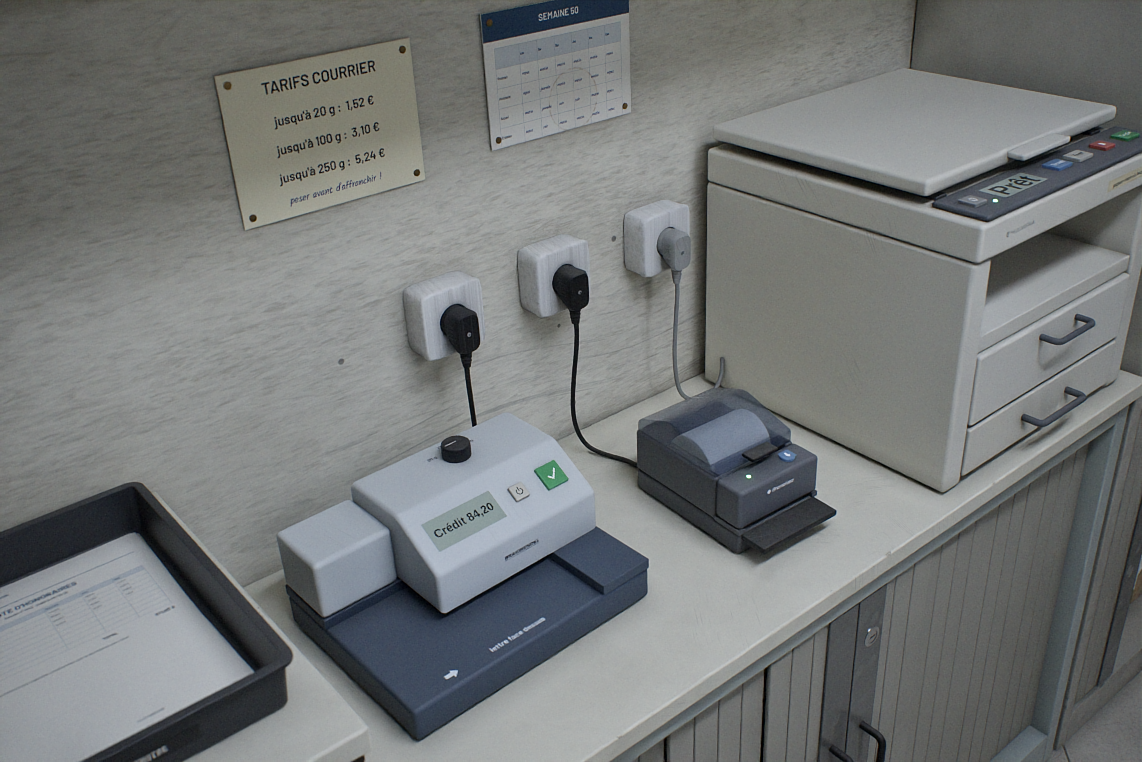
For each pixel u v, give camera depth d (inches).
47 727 33.28
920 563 53.15
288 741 32.62
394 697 40.72
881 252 50.37
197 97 40.41
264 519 48.68
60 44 36.91
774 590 47.19
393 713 41.34
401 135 46.18
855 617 50.48
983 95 58.57
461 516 44.62
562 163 52.39
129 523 41.83
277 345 46.08
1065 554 67.67
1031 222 48.26
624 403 61.14
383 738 40.93
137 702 34.01
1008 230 47.23
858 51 63.40
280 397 47.04
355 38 43.53
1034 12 59.79
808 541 50.03
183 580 39.27
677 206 56.25
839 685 51.84
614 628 45.57
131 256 40.90
